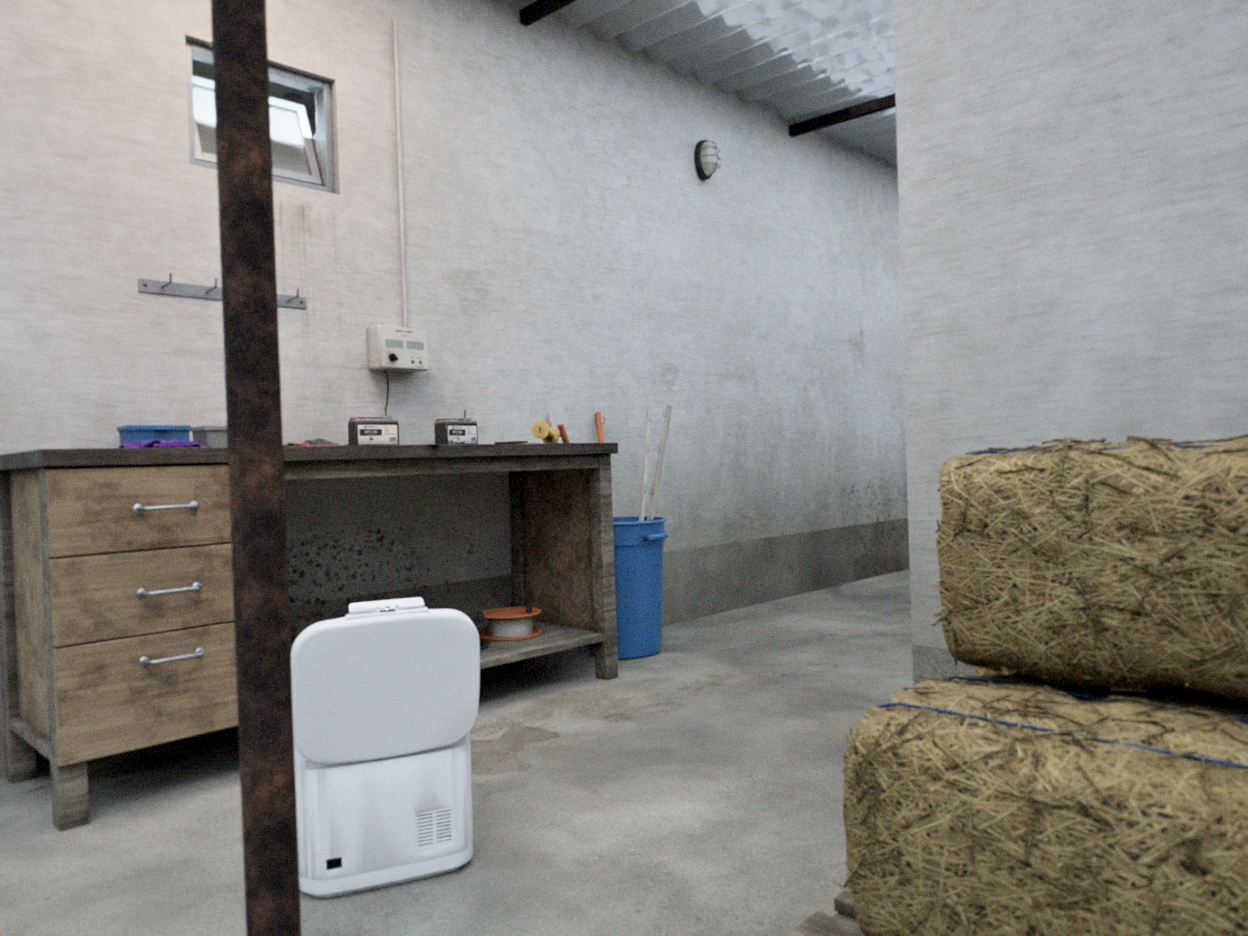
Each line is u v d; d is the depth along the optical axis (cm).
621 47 412.5
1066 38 177.1
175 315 271.8
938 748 106.3
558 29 384.9
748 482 476.7
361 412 315.6
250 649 99.8
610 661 324.4
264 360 100.4
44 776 238.8
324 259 306.6
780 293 500.6
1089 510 113.7
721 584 458.9
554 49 383.1
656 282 427.1
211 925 156.7
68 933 155.6
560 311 383.2
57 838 197.1
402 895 165.4
